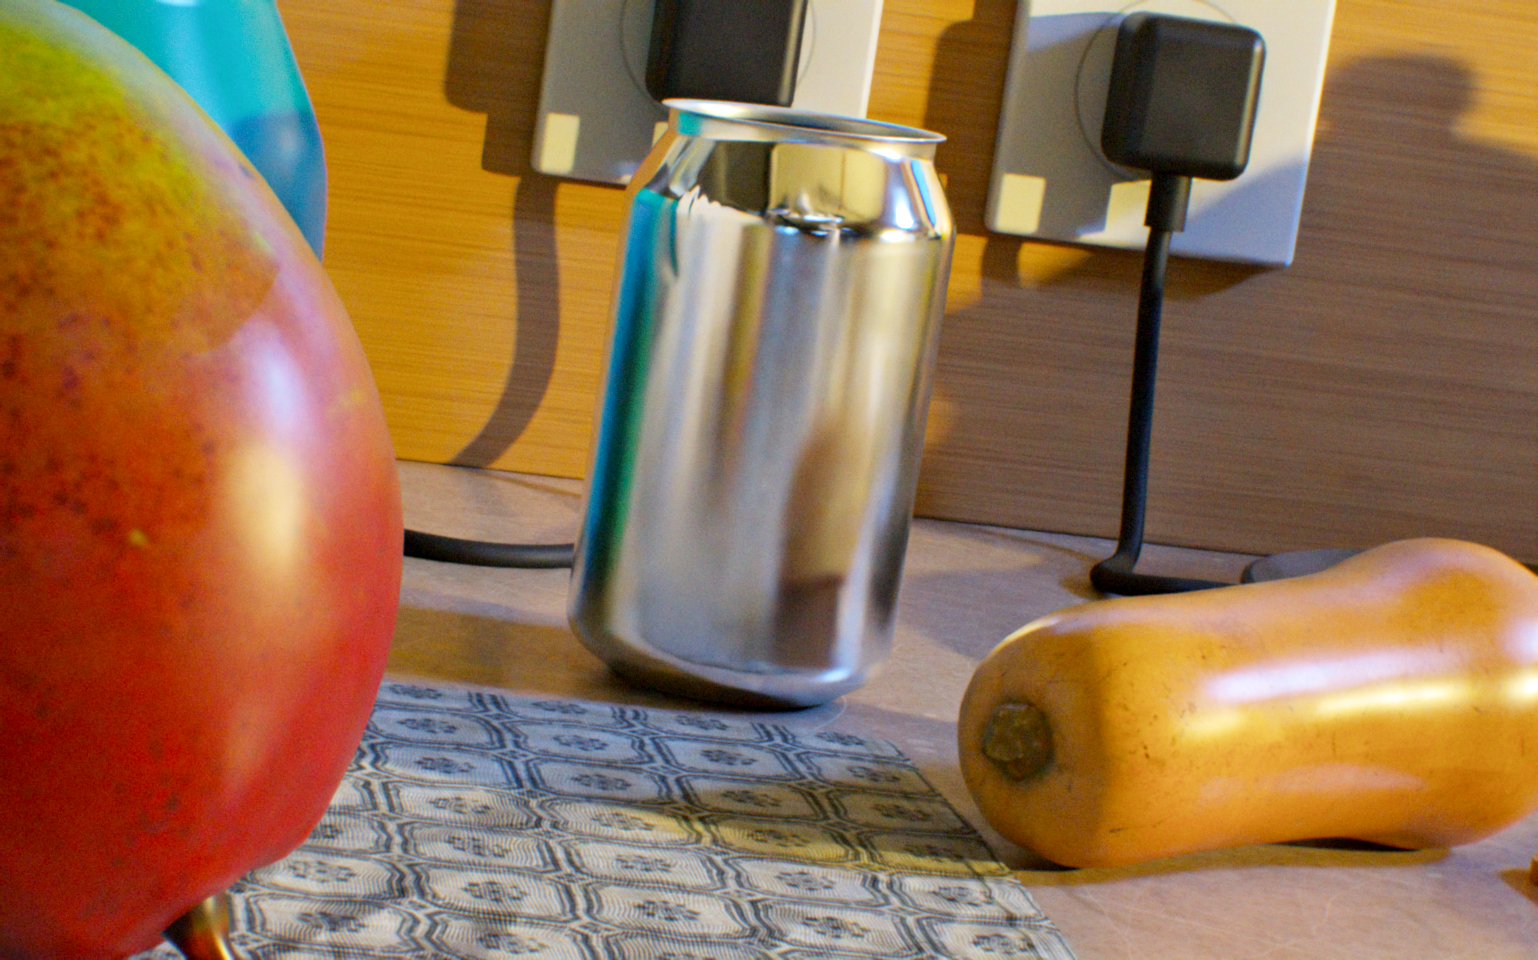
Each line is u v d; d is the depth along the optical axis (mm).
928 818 712
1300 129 1045
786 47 990
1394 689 709
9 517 484
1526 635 727
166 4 793
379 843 640
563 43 1004
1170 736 674
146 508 490
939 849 691
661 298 773
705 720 765
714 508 771
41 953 506
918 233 773
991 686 688
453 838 650
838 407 770
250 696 501
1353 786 709
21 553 485
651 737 743
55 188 496
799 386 767
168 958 560
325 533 508
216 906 532
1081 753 673
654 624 777
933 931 637
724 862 660
